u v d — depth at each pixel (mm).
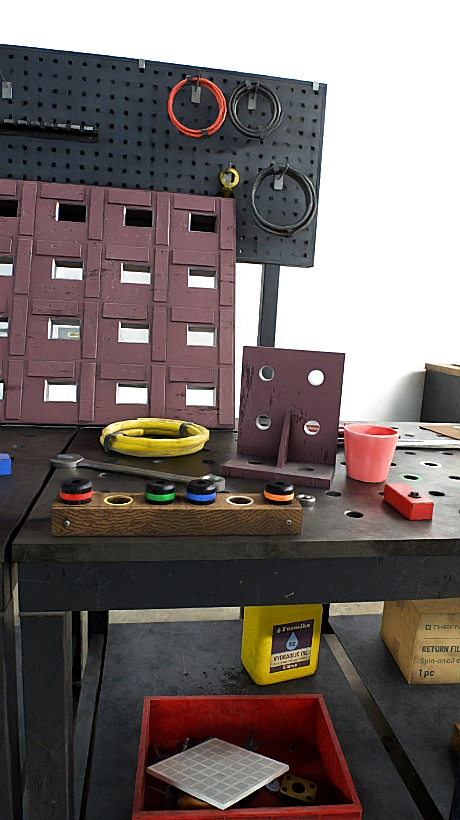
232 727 1184
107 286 1380
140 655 1492
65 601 698
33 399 1307
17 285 1338
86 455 1098
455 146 2873
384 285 2952
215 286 1439
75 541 688
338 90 2723
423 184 2883
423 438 1467
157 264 1408
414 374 3077
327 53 2681
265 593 742
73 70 1393
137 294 1391
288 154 1520
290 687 1395
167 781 980
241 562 728
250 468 1010
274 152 1513
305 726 1201
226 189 1479
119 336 1368
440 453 1299
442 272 2992
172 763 1041
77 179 1445
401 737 1236
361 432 1091
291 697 1186
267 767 1034
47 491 869
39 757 735
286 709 1188
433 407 2933
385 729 1533
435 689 1412
